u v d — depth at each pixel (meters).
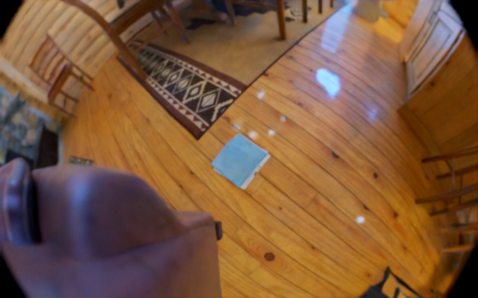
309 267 0.420
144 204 0.182
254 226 0.515
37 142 0.720
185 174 0.623
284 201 0.525
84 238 0.075
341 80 0.635
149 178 0.648
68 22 0.483
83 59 1.010
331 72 0.659
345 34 0.753
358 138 0.536
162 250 0.170
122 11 0.437
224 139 0.640
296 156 0.568
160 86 0.818
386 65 0.617
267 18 0.897
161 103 0.767
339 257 0.404
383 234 0.377
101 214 0.107
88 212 0.091
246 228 0.518
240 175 0.570
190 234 0.283
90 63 1.145
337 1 0.979
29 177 0.075
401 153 0.459
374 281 0.296
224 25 0.937
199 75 0.779
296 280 0.410
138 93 0.859
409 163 0.430
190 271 0.193
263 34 0.823
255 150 0.596
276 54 0.742
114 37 0.502
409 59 0.426
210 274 0.294
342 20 0.824
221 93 0.710
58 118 1.066
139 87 0.879
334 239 0.437
